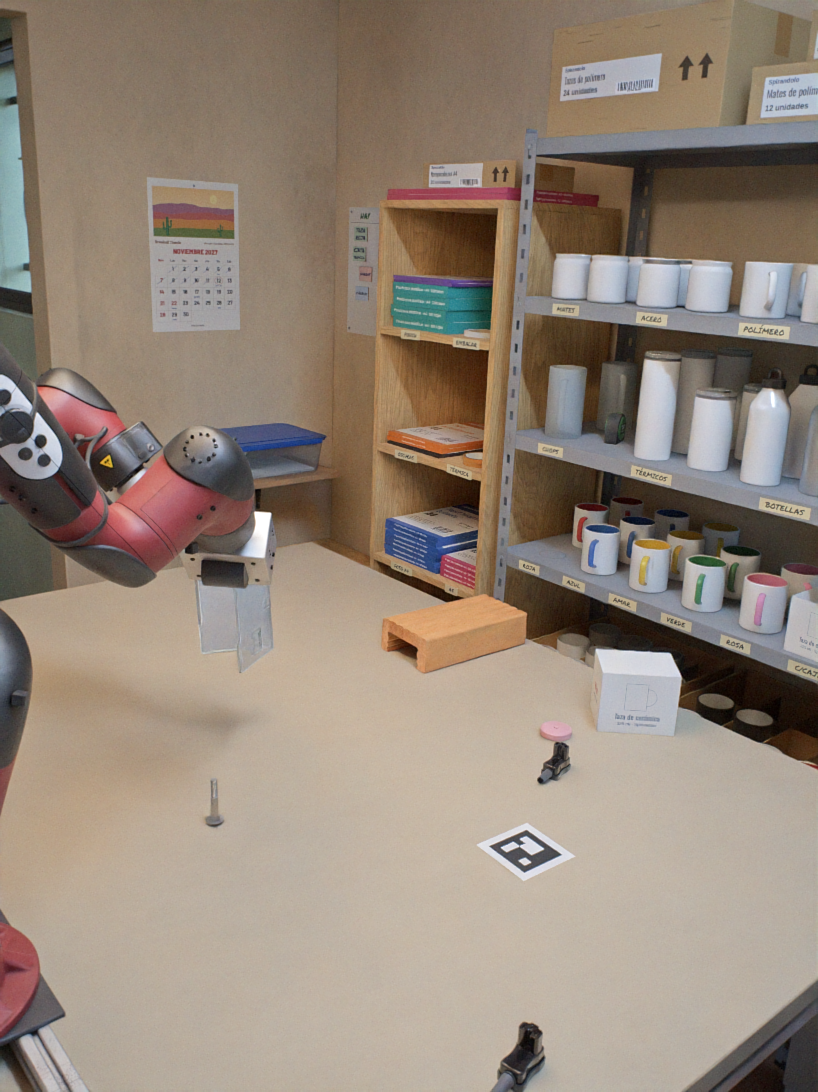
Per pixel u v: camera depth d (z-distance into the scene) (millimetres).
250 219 3083
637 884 1219
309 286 3284
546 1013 1009
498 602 1958
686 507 2394
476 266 2678
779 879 1240
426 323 2424
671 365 1942
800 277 1819
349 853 1256
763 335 1713
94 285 2824
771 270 1741
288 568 2312
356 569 2325
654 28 1819
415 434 2573
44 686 1674
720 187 2186
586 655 2361
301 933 1109
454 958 1080
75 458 927
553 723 1592
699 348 2294
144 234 2879
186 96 2854
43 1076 873
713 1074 958
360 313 3255
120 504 1008
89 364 2874
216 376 3148
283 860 1237
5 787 893
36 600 2052
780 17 1777
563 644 2406
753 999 1039
